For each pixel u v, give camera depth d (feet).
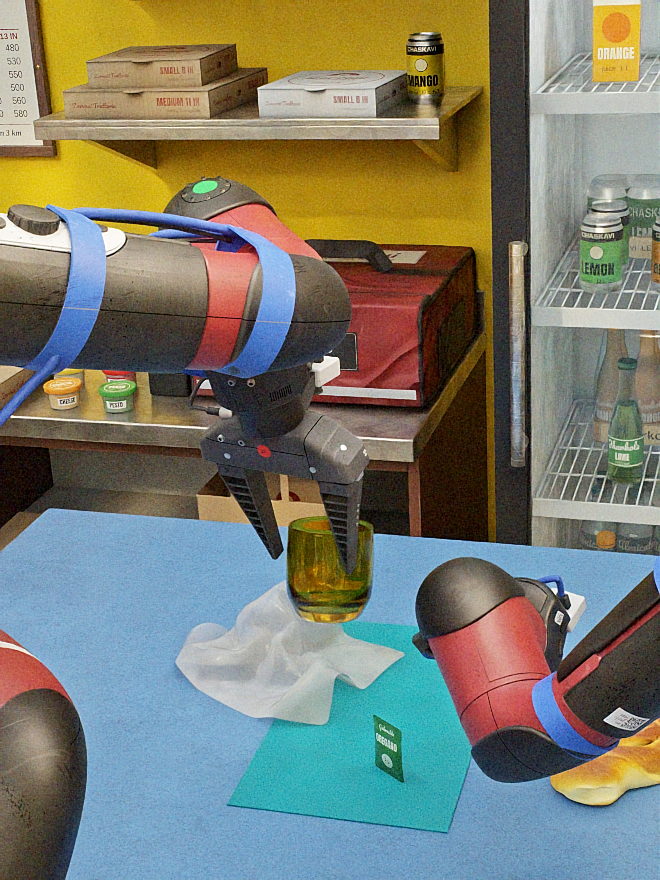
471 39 8.668
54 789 3.033
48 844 3.009
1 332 2.764
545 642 4.204
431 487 8.019
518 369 6.865
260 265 3.062
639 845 4.683
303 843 4.786
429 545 6.837
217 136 8.091
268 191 9.401
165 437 7.984
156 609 6.382
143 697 5.699
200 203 3.433
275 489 8.941
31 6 9.329
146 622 6.275
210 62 8.298
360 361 7.945
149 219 3.087
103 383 8.677
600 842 4.708
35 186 9.883
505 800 4.946
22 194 9.935
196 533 7.102
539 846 4.706
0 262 2.733
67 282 2.800
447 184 9.036
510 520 7.386
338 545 4.041
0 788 2.992
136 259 2.895
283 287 3.079
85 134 8.323
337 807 4.949
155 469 10.325
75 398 8.281
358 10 8.802
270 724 5.468
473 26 8.637
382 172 9.130
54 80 9.556
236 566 6.738
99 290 2.833
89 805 5.048
